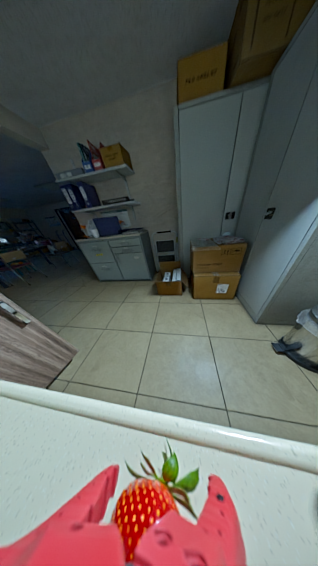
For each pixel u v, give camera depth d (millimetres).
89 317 1368
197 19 751
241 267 1253
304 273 693
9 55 801
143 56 889
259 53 675
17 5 632
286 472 83
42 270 3363
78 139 1388
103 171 1323
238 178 1116
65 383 802
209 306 1306
